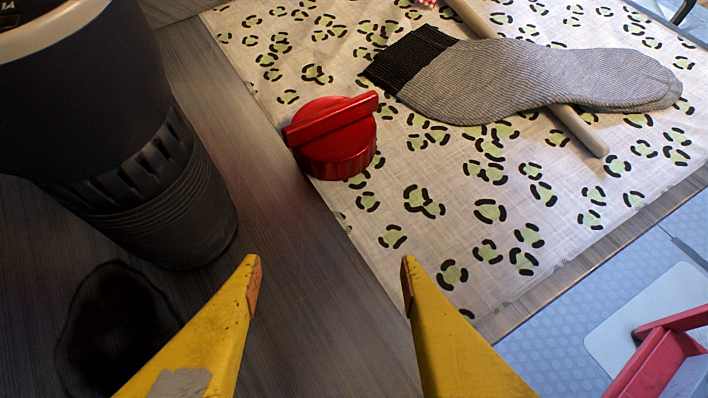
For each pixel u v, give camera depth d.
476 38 0.324
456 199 0.244
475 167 0.256
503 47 0.291
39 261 0.231
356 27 0.336
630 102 0.272
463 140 0.268
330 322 0.208
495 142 0.267
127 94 0.122
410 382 0.192
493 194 0.245
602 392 1.020
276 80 0.304
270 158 0.266
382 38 0.327
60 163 0.124
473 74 0.290
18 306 0.217
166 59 0.322
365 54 0.317
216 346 0.116
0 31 0.093
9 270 0.228
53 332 0.209
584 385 1.029
